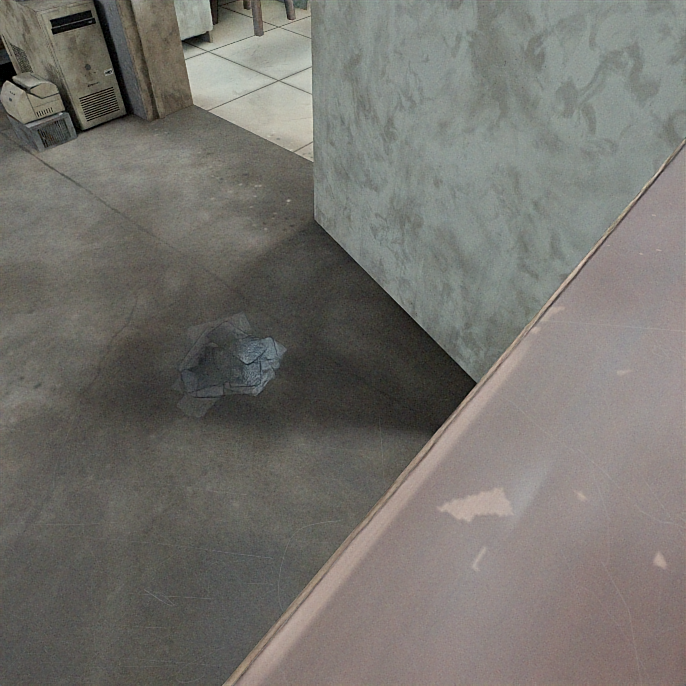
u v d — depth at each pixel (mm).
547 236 793
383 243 1216
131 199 1545
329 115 1193
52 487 943
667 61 558
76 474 961
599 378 103
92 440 1008
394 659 70
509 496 86
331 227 1418
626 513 85
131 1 1603
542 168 750
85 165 1662
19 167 1643
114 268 1340
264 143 1787
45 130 1762
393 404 1084
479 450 92
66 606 814
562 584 77
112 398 1074
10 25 1702
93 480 954
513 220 839
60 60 1624
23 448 993
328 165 1292
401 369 1147
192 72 2160
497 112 779
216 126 1858
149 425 1034
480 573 78
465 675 69
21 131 1704
